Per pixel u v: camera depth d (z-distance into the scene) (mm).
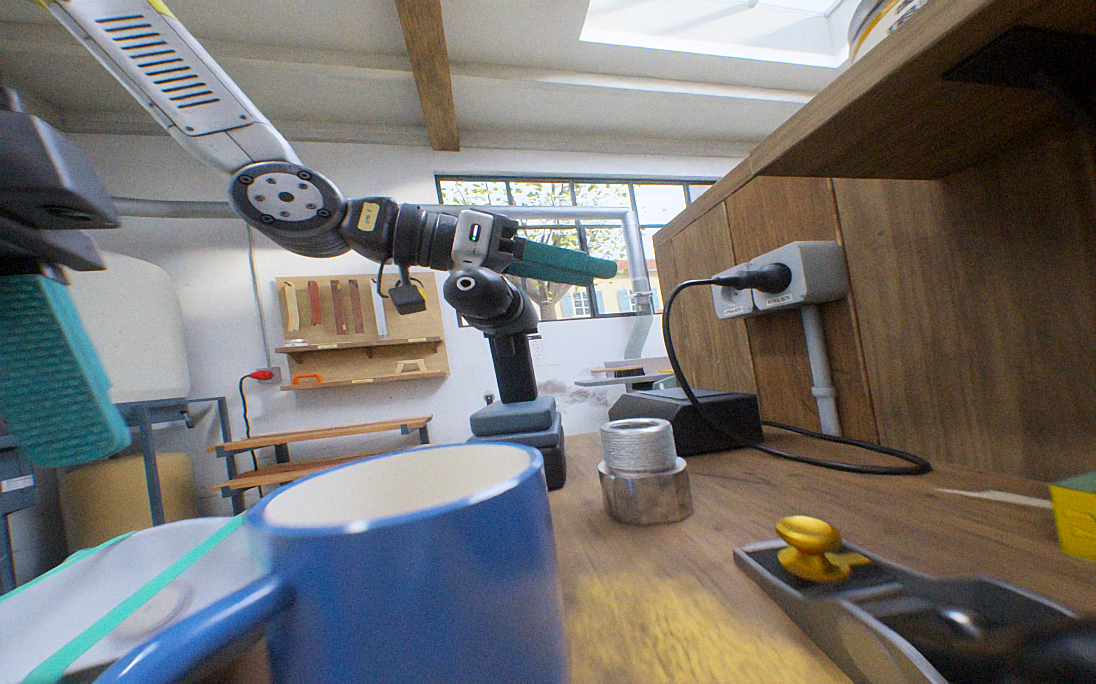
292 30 1561
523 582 94
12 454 1167
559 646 105
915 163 242
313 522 120
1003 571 148
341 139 2105
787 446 354
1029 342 240
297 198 266
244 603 71
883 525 192
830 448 335
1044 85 156
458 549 83
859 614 100
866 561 152
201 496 1896
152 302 1610
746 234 470
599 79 1944
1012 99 182
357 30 1588
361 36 1617
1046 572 145
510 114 2203
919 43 146
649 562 178
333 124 2132
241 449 1618
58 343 141
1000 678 76
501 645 87
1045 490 214
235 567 156
